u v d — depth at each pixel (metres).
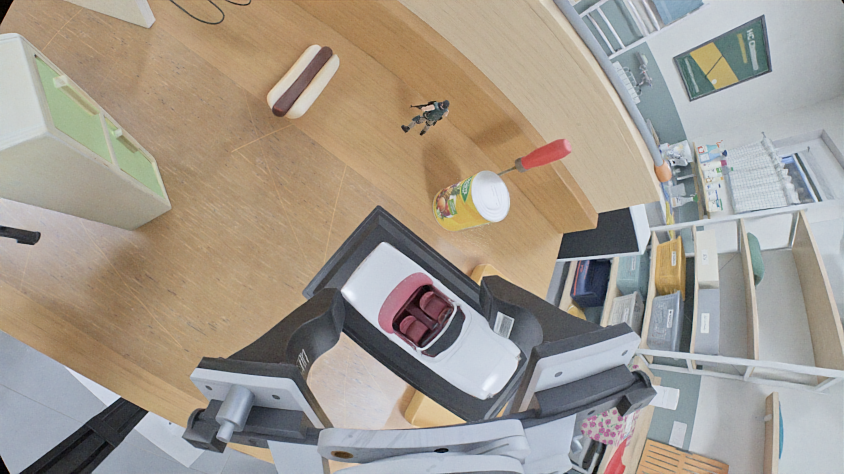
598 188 0.501
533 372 0.077
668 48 1.421
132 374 0.193
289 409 0.070
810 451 0.502
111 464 0.532
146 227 0.225
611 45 1.697
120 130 0.145
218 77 0.280
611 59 1.807
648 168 0.389
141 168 0.186
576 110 0.383
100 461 0.174
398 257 0.138
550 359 0.072
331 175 0.367
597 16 1.551
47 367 0.478
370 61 0.418
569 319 0.101
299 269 0.331
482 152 0.527
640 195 0.446
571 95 0.364
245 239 0.297
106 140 0.126
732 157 1.428
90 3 0.165
